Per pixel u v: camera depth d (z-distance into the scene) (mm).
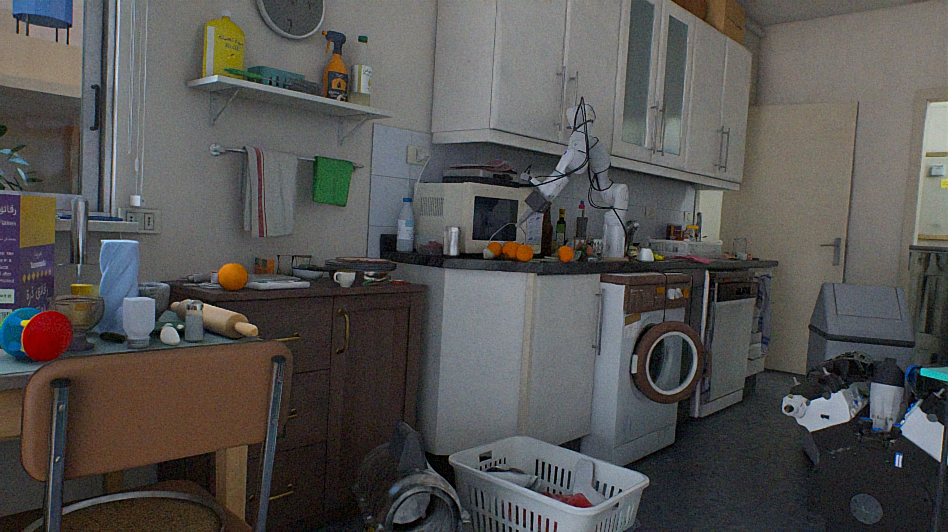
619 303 2786
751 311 4063
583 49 3030
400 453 1980
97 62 1942
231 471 1417
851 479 2078
